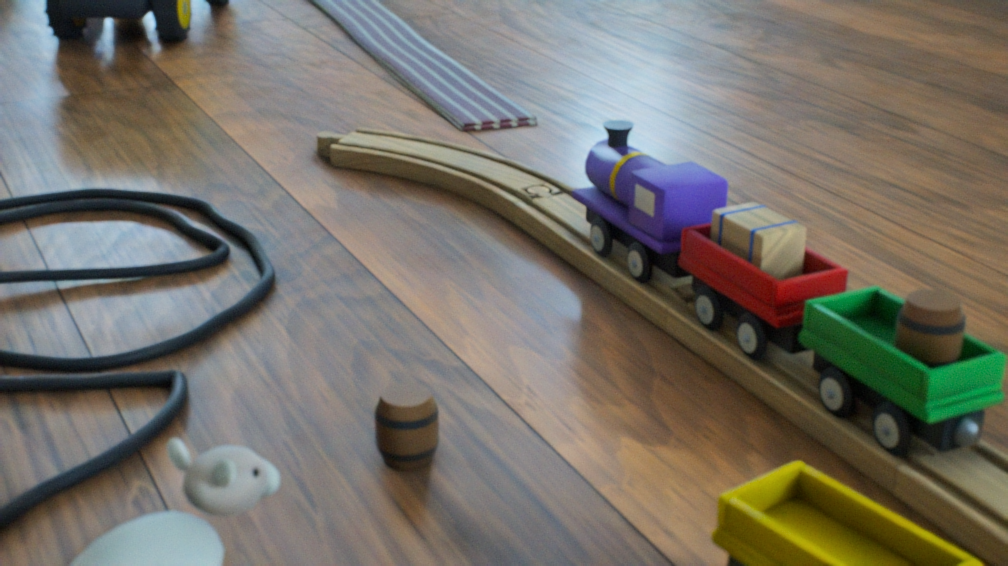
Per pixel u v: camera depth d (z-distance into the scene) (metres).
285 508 0.462
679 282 0.611
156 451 0.496
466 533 0.449
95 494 0.469
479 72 0.989
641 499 0.469
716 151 0.824
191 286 0.632
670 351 0.575
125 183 0.761
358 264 0.658
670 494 0.472
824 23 1.144
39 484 0.464
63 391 0.537
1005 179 0.782
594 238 0.641
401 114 0.890
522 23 1.134
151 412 0.522
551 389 0.542
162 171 0.781
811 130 0.866
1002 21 1.156
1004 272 0.656
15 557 0.435
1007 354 0.575
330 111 0.894
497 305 0.616
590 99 0.926
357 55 1.031
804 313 0.505
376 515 0.459
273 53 1.034
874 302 0.516
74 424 0.513
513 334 0.588
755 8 1.196
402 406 0.474
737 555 0.398
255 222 0.708
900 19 1.160
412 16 1.155
